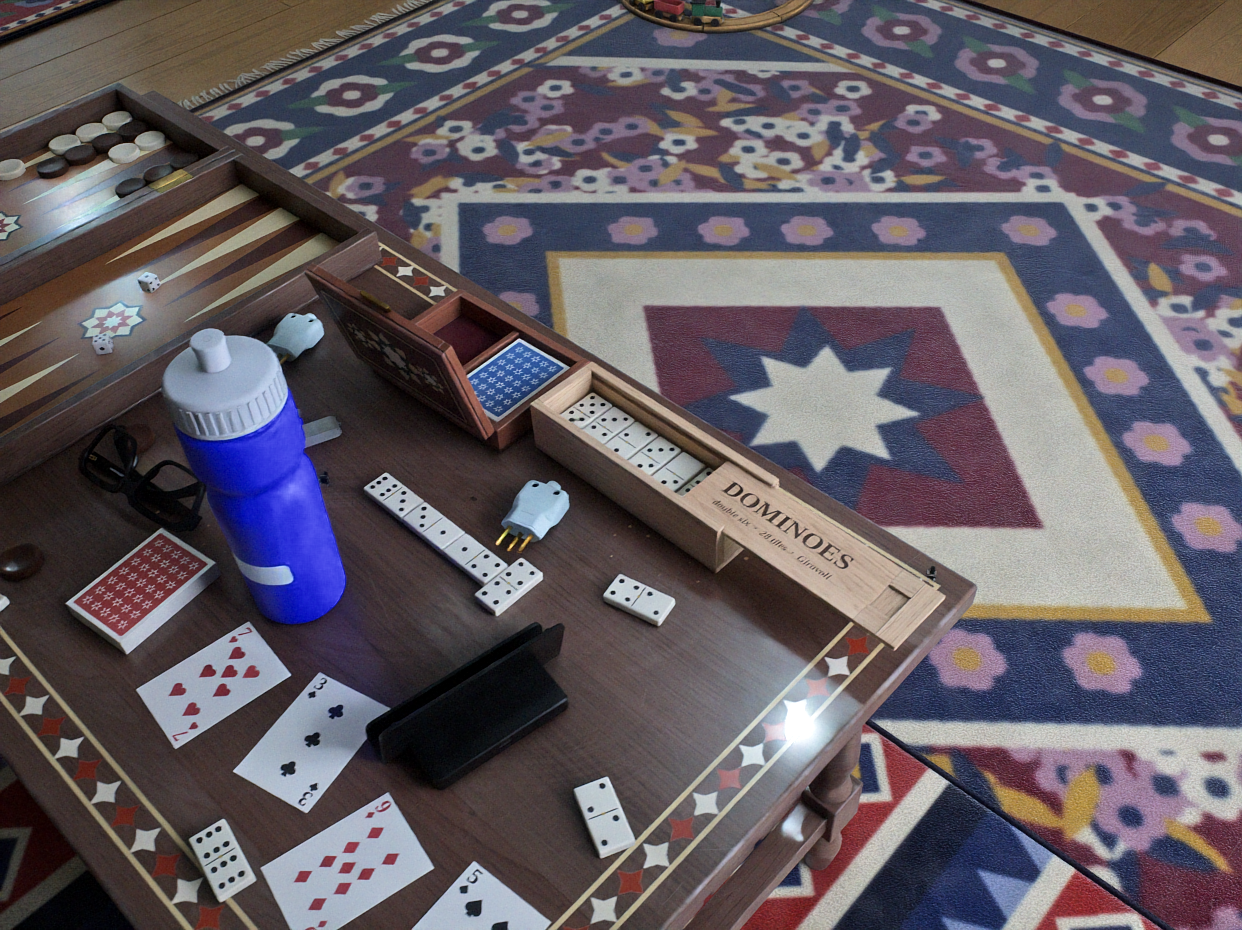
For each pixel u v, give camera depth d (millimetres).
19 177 1290
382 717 777
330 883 719
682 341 1744
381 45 2438
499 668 768
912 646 827
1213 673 1313
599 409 965
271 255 1172
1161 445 1562
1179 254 1851
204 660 838
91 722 806
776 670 817
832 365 1695
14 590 889
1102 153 2062
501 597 859
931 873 1155
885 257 1872
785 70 2308
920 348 1714
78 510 945
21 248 1141
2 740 798
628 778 762
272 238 1192
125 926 1146
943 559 1439
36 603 880
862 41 2381
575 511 926
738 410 1636
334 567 847
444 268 1156
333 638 848
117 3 2643
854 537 898
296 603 836
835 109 2197
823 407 1635
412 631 850
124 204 1191
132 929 1143
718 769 765
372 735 780
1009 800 1214
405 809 752
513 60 2375
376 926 700
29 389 1042
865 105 2204
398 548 906
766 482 877
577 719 794
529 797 755
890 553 886
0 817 1232
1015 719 1280
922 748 1260
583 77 2315
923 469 1545
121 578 875
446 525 910
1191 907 1131
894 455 1565
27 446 965
